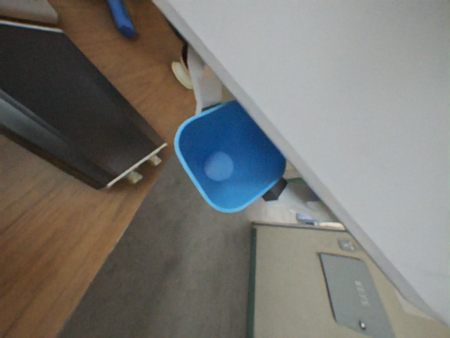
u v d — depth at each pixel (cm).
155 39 23.4
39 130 8.6
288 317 121.6
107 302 54.6
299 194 7.1
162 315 70.9
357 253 121.3
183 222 94.5
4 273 8.3
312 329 110.1
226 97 124.7
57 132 9.3
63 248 10.4
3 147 9.2
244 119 9.1
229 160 16.8
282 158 8.0
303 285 128.5
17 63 8.5
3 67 8.0
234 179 13.8
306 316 116.0
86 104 11.0
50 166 10.7
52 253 9.9
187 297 85.3
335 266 118.3
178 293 80.8
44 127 8.8
